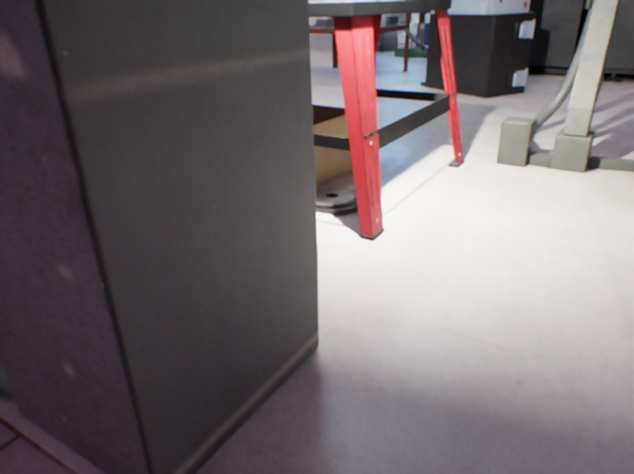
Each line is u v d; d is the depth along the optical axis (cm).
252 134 65.1
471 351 93.5
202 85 56.0
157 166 53.0
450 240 136.4
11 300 64.8
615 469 69.7
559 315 103.4
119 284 51.9
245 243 68.6
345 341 97.0
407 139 235.5
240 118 62.5
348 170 191.9
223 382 71.0
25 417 79.9
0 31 43.4
